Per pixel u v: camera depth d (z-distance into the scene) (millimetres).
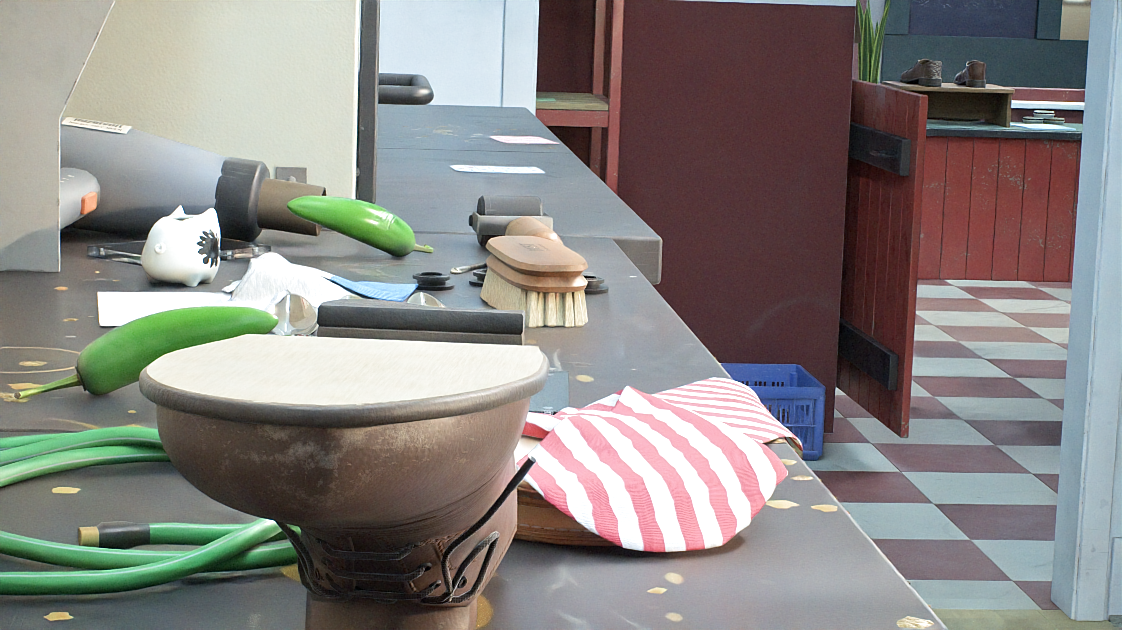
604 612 763
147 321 1089
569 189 2137
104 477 930
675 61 5357
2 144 1475
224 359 614
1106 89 3877
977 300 7832
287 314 1295
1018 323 7356
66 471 939
